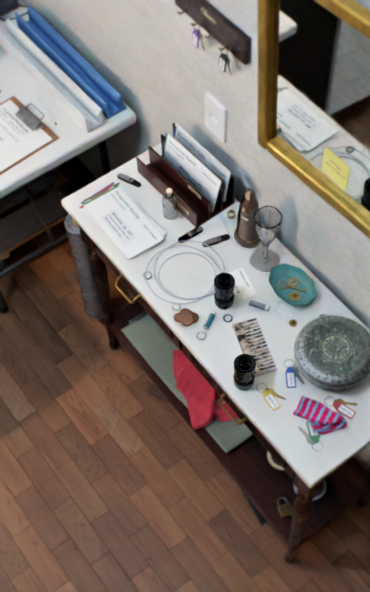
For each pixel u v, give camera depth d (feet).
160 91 8.101
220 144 7.669
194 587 8.626
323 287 7.290
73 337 10.153
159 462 9.319
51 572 8.752
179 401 9.074
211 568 8.717
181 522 8.970
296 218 7.248
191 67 7.337
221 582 8.642
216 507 9.039
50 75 8.908
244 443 8.807
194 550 8.816
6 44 9.033
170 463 9.308
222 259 7.473
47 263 10.709
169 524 8.964
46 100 8.791
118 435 9.495
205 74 7.201
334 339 6.777
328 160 6.263
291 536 8.025
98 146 10.366
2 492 9.205
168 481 9.204
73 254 9.098
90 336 10.152
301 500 7.163
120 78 8.713
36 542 8.915
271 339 7.050
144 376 9.857
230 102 7.107
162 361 9.307
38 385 9.845
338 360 6.682
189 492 9.133
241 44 6.376
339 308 7.179
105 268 8.703
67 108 8.594
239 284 7.333
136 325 9.548
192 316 7.146
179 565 8.743
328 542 8.810
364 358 6.679
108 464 9.326
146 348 9.396
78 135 8.531
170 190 7.461
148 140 8.984
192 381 9.081
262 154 7.135
